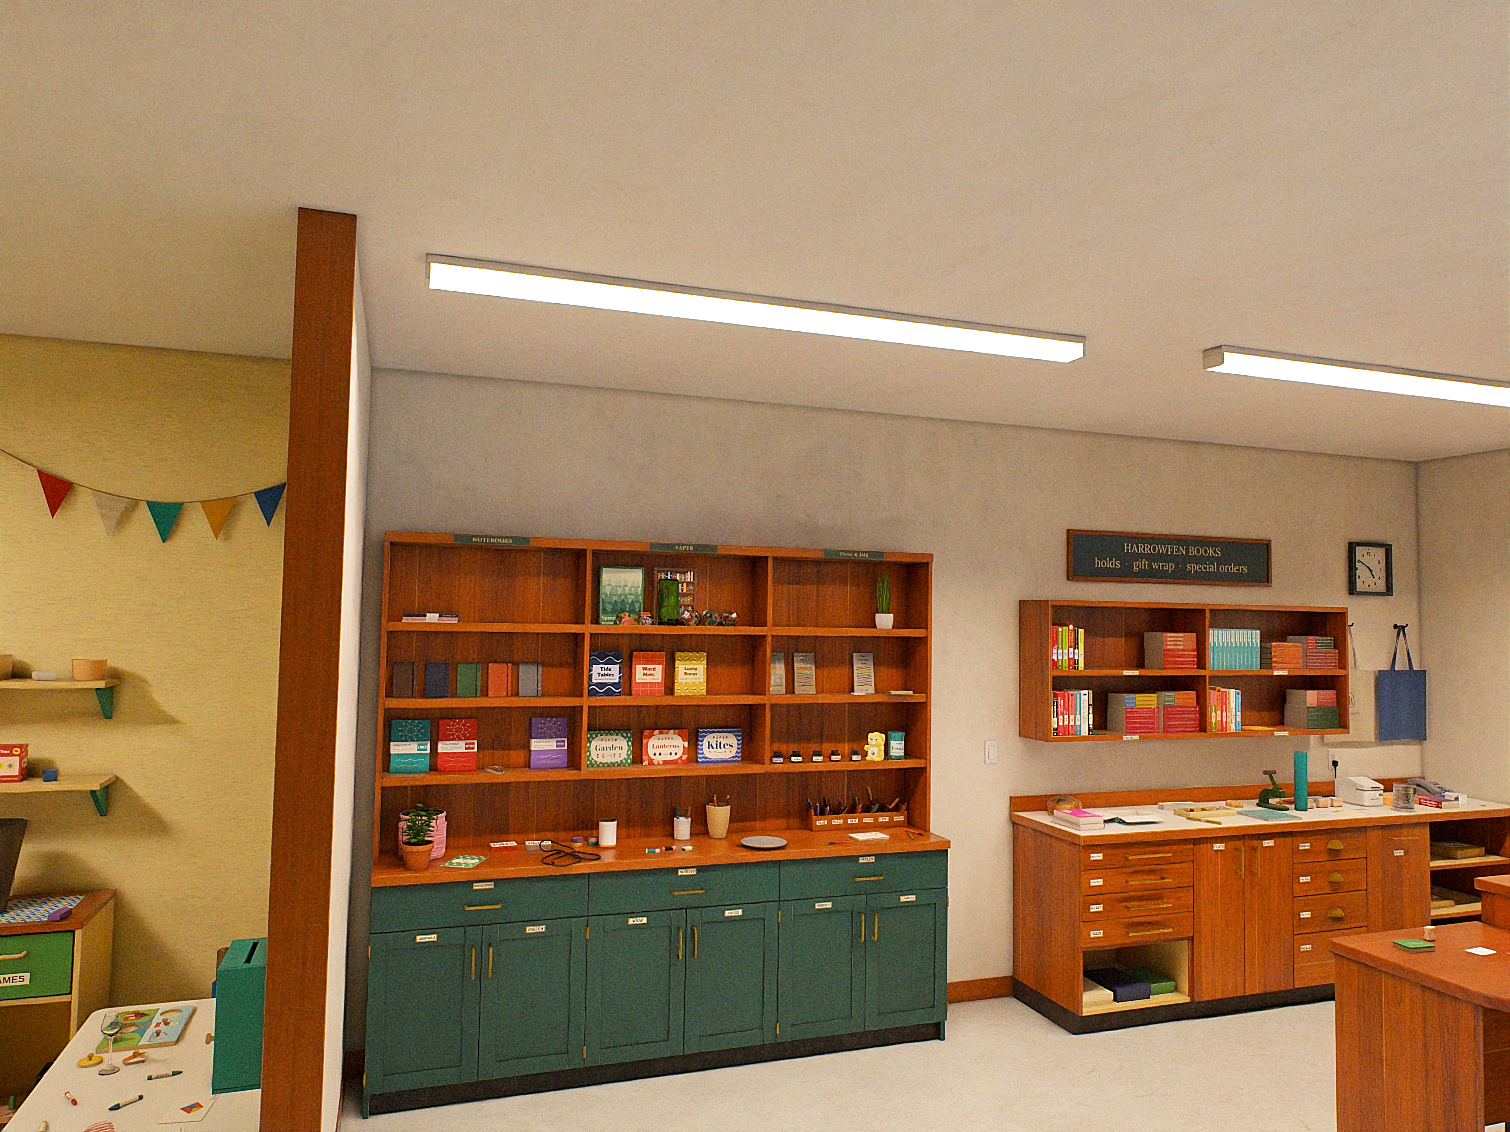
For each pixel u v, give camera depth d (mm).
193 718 3931
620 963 4037
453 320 3507
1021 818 4999
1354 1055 3487
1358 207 2433
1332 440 5479
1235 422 5038
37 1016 3702
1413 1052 3288
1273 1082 4147
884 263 2872
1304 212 2468
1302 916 4970
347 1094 3907
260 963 2567
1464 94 1910
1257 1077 4190
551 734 4312
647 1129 3681
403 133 2140
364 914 4099
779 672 4673
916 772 4792
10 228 2720
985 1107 3891
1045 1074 4184
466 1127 3673
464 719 4207
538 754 4280
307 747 2489
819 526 4830
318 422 2531
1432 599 6010
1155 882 4695
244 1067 2524
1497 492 5674
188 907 3896
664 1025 4083
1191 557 5537
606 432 4513
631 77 1901
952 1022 4709
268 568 4041
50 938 3378
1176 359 3858
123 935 3822
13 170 2356
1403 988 3328
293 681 2486
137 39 1802
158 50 1837
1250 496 5700
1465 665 5811
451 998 3823
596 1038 3986
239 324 3602
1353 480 5960
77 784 3608
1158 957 4953
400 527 4211
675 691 4490
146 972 3841
